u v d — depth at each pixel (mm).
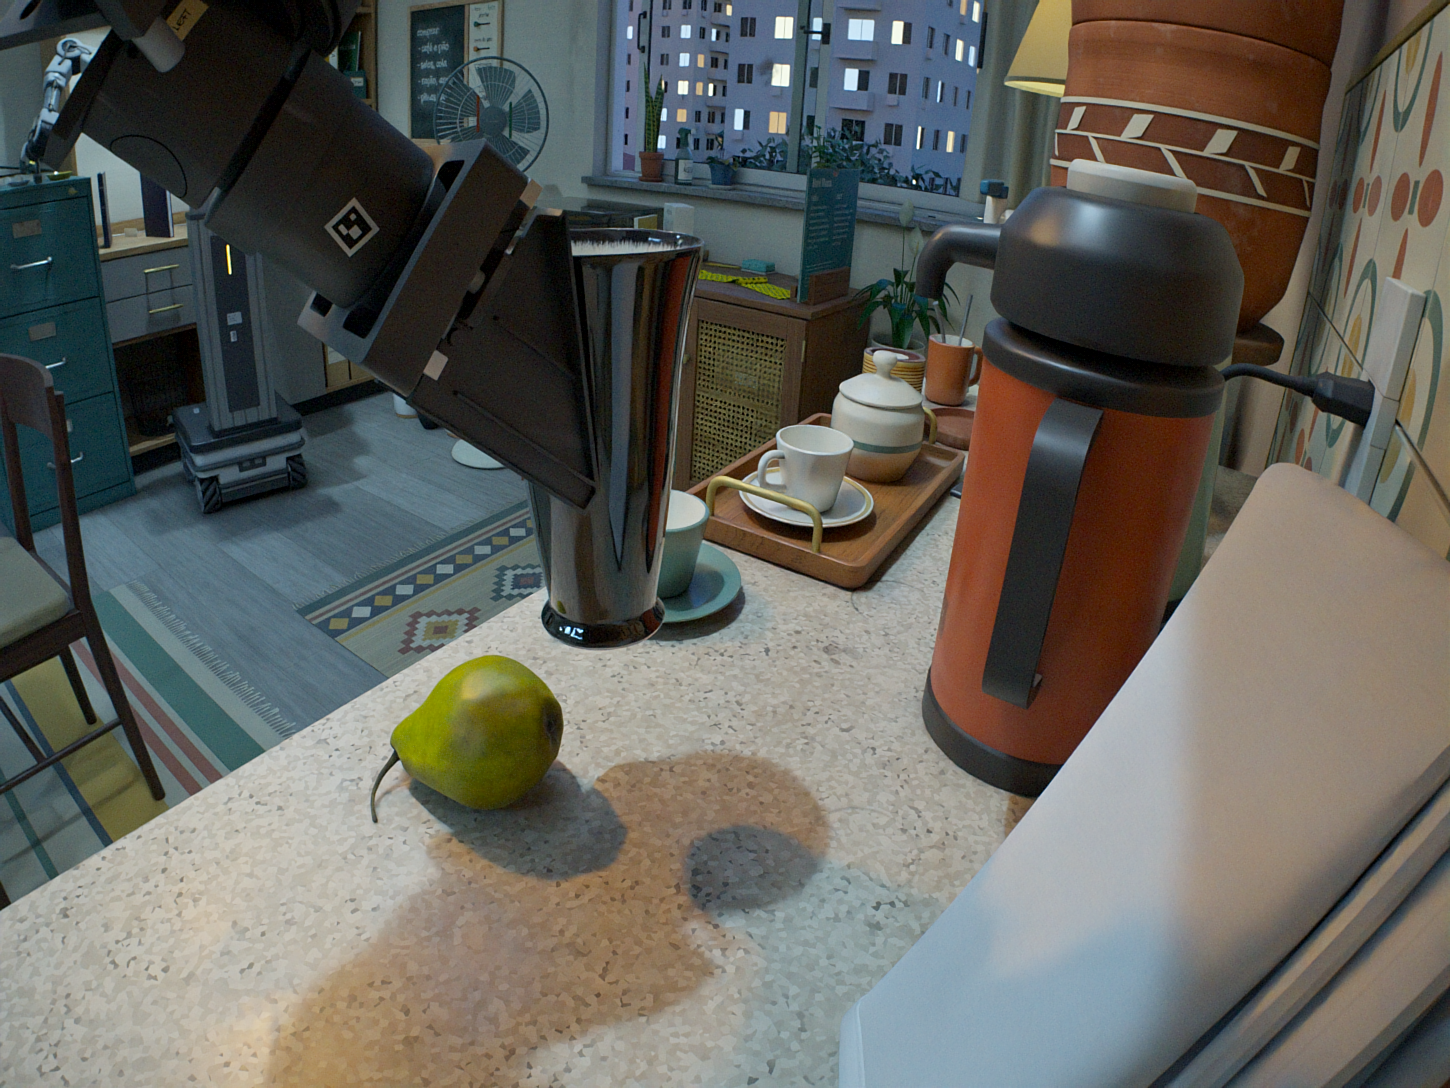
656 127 2728
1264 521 199
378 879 344
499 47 2940
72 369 2374
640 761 430
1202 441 355
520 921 335
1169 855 182
